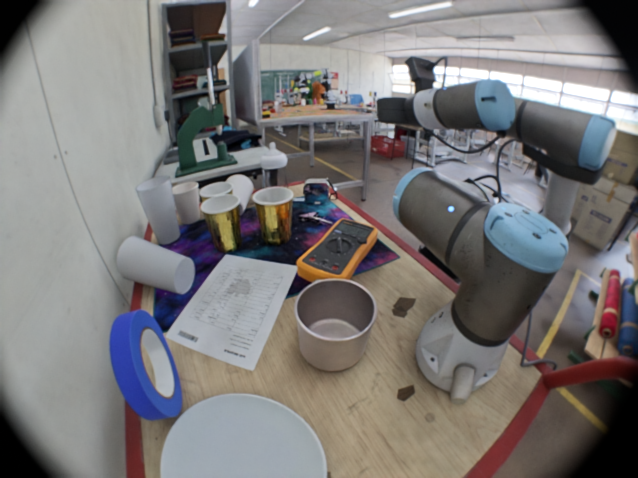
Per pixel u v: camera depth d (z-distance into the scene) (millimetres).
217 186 539
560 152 173
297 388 248
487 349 191
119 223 444
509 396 194
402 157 3991
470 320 198
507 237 151
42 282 159
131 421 179
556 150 178
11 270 118
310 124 3080
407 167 3496
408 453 168
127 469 132
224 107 7087
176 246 491
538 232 144
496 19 2396
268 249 481
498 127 199
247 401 220
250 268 433
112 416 190
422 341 267
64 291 196
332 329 323
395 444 180
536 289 141
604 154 131
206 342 297
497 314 170
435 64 268
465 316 205
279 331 322
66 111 228
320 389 247
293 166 3455
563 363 760
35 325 132
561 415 557
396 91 9193
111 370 240
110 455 148
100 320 264
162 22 1026
